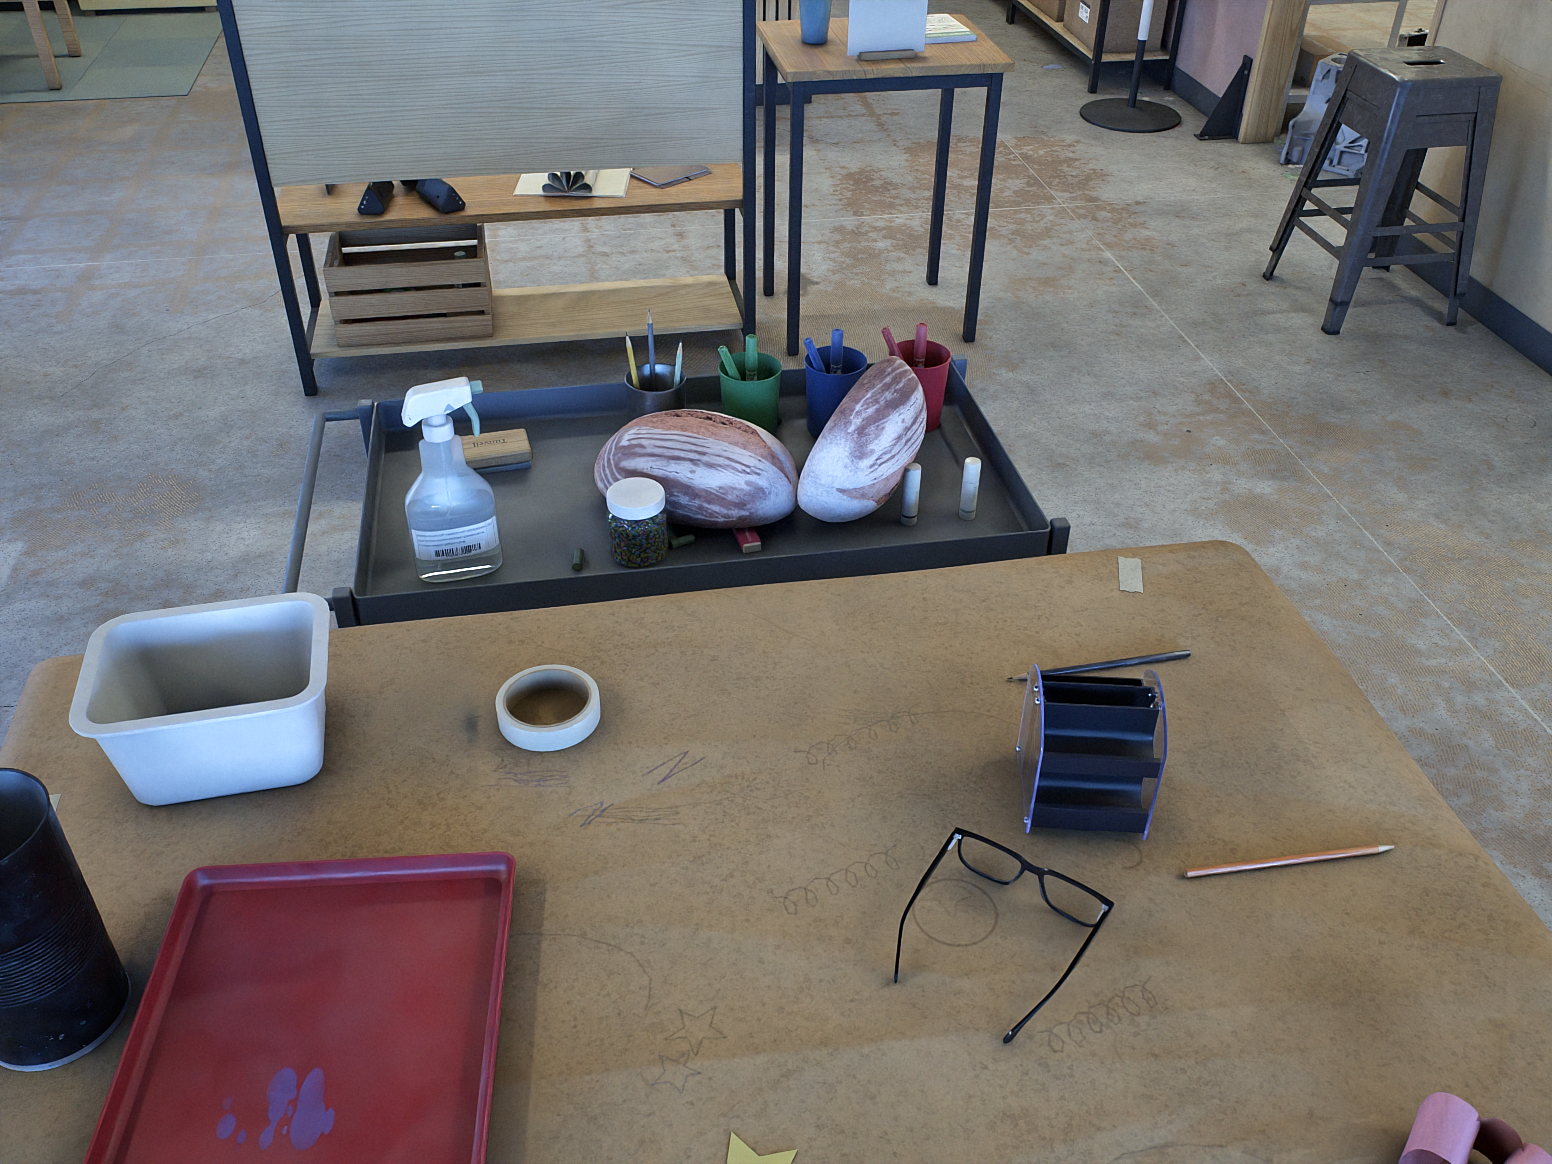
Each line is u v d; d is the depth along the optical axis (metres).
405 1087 0.946
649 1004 1.008
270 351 3.756
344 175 3.246
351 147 3.211
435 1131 0.920
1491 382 3.694
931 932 1.064
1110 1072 0.967
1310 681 1.311
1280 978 1.033
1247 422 3.504
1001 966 1.039
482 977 1.020
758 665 1.321
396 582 1.566
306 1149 0.908
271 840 1.133
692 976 1.028
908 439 1.611
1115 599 1.412
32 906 0.885
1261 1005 1.014
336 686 1.289
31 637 2.749
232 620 1.212
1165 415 3.529
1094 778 1.150
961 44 3.493
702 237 4.430
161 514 3.109
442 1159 0.904
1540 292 3.740
